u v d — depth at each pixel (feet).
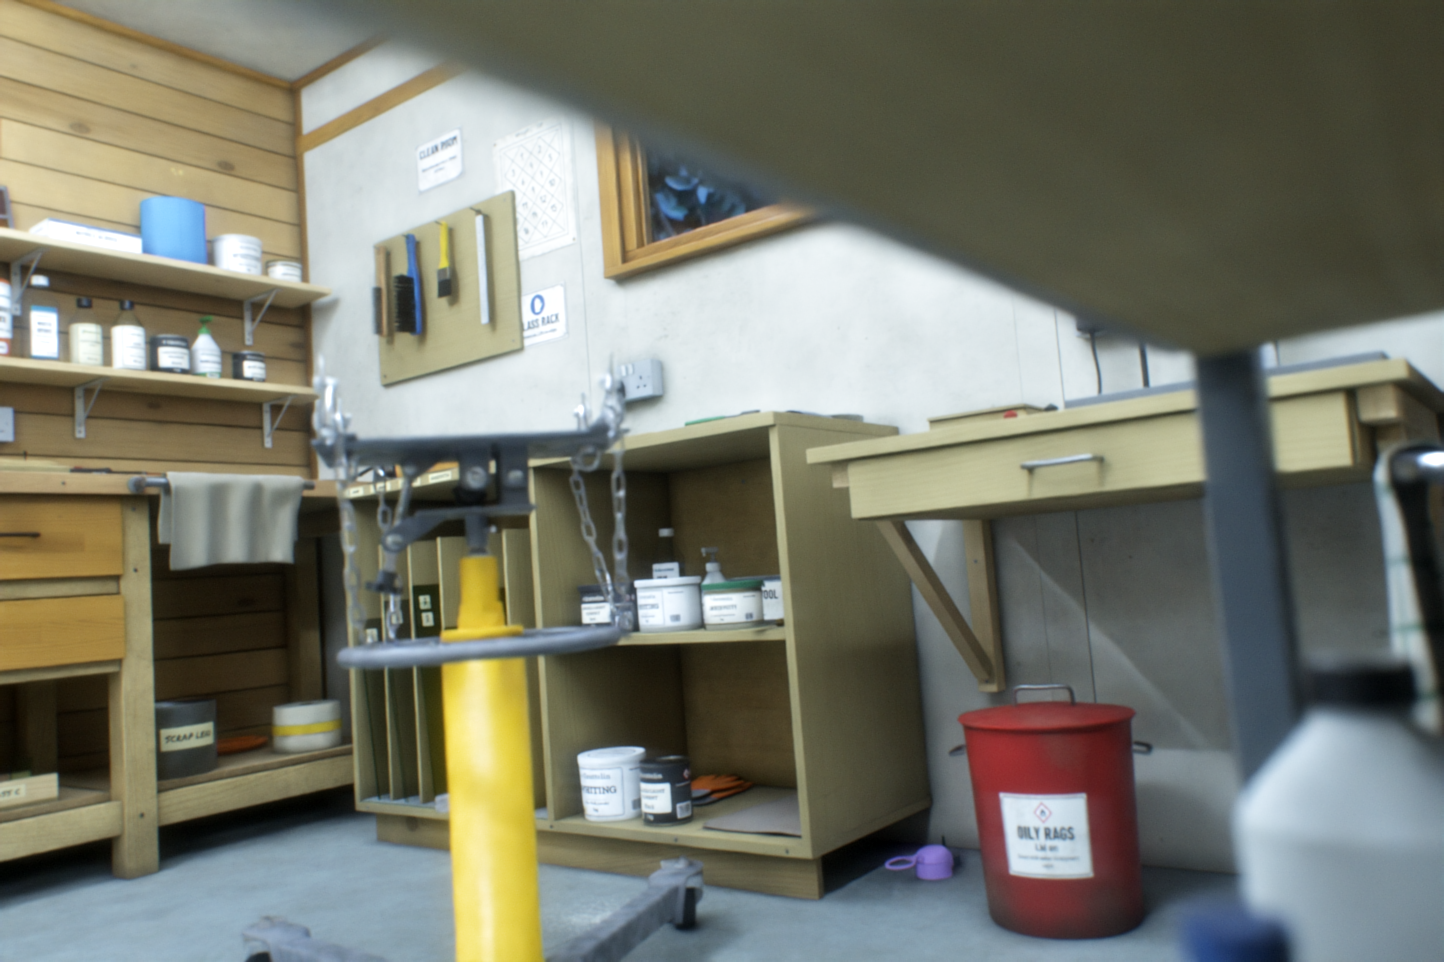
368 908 6.868
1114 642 6.675
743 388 8.401
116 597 8.253
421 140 10.843
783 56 0.878
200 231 10.515
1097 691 6.730
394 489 8.518
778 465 6.400
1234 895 5.859
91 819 8.025
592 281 9.392
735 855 6.678
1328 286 1.847
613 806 7.295
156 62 11.026
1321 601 6.014
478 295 10.186
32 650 7.773
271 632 11.289
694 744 8.552
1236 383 2.446
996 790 5.563
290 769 9.267
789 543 6.377
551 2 0.771
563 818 7.503
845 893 6.410
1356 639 5.910
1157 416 4.916
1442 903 1.537
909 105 0.990
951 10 0.825
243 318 11.449
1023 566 7.031
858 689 6.789
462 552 8.485
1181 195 1.305
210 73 11.467
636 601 7.538
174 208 10.344
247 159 11.684
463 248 10.330
